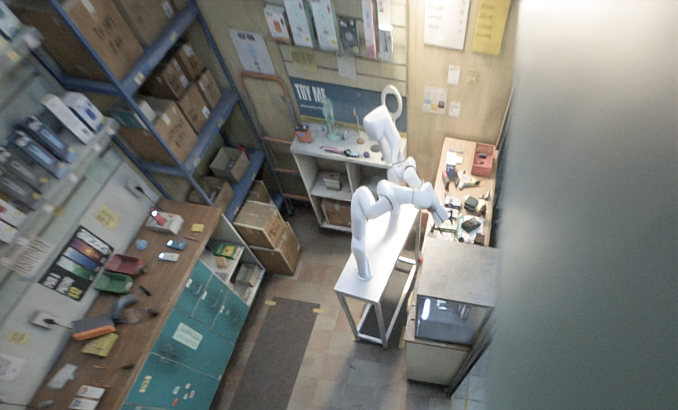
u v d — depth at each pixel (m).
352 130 2.250
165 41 1.585
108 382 1.586
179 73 1.778
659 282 0.054
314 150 2.153
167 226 1.891
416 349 1.746
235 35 1.832
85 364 1.611
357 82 1.959
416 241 2.469
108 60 1.389
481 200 2.010
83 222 1.623
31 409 1.516
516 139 0.220
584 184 0.092
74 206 1.568
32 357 1.509
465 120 2.089
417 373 2.241
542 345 0.103
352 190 2.430
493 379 0.163
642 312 0.057
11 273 1.381
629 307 0.061
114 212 1.764
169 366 1.838
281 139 2.433
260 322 2.612
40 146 1.277
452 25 1.643
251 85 2.087
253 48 1.880
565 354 0.085
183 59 1.801
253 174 2.456
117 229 1.797
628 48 0.080
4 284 1.364
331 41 1.665
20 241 1.253
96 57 1.307
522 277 0.141
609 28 0.094
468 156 2.147
